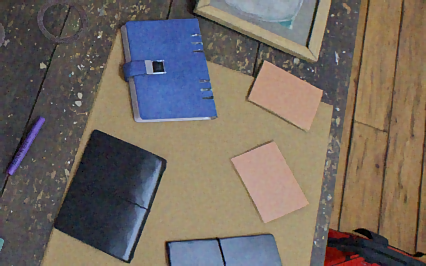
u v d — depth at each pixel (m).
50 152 1.015
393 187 1.988
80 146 1.024
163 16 1.136
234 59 1.115
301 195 1.017
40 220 0.971
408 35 2.218
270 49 1.130
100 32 1.110
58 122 1.037
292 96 1.086
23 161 1.005
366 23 2.222
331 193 1.034
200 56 1.080
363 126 2.062
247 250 0.974
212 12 1.118
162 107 1.039
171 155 1.033
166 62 1.072
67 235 0.966
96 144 1.020
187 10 1.146
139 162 1.006
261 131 1.065
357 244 1.684
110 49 1.099
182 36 1.094
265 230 0.999
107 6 1.132
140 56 1.074
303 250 0.992
